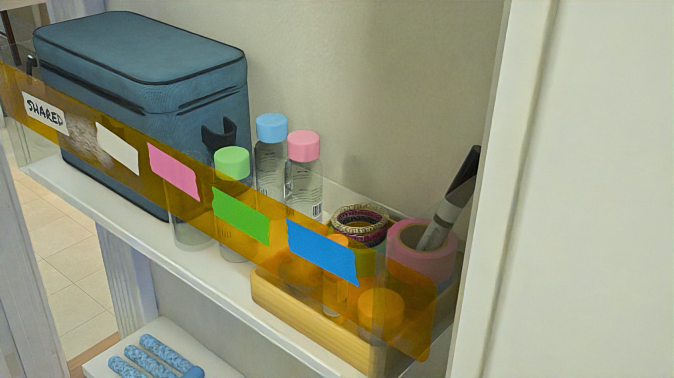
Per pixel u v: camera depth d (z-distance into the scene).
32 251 1.786
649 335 0.178
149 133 0.510
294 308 0.434
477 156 0.414
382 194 0.526
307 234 0.381
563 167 0.175
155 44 0.561
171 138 0.511
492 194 0.201
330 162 0.553
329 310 0.439
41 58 0.582
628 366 0.187
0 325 1.700
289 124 0.569
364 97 0.497
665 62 0.148
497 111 0.188
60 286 2.443
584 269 0.184
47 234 2.731
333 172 0.555
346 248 0.361
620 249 0.174
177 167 0.450
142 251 0.522
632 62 0.152
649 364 0.182
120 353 0.851
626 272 0.175
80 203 0.567
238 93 0.549
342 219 0.511
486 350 0.230
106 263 0.942
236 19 0.560
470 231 0.216
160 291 0.893
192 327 0.871
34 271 1.814
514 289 0.203
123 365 0.810
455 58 0.429
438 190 0.485
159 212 0.551
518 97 0.181
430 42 0.437
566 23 0.159
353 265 0.363
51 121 0.561
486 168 0.198
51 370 1.886
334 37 0.493
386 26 0.456
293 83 0.544
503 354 0.218
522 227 0.192
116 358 0.820
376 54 0.472
